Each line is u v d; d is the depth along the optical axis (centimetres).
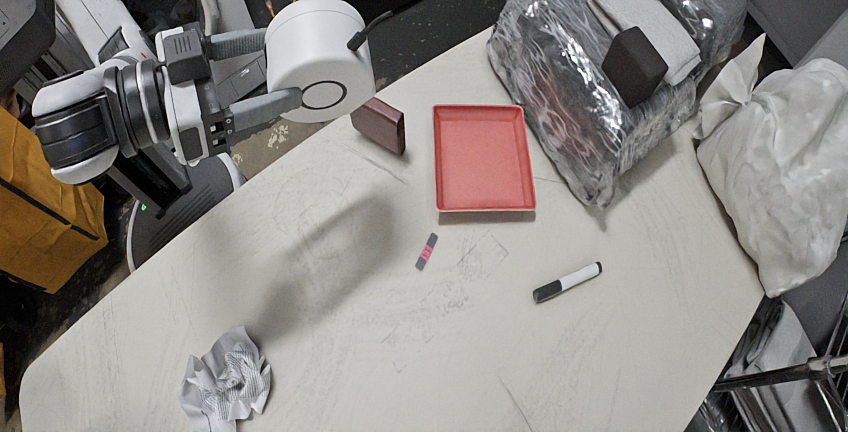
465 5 180.3
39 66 55.9
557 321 54.2
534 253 57.7
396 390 50.6
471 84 68.7
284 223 58.5
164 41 25.1
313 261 56.5
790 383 58.4
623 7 51.0
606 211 60.5
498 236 58.5
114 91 22.7
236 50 33.6
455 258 57.2
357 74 34.2
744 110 49.7
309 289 55.1
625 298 55.4
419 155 63.2
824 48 50.8
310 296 54.7
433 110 62.6
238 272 55.6
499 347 52.8
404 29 173.2
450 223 59.1
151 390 48.7
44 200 84.8
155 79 25.0
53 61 57.7
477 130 64.1
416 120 65.6
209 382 44.3
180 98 25.8
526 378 51.4
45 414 45.4
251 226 58.3
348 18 32.7
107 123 23.6
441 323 53.9
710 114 58.5
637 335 53.4
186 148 27.0
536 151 64.0
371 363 51.7
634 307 54.9
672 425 48.7
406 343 52.8
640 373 51.4
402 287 55.5
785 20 170.9
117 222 136.8
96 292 125.9
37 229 87.8
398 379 51.1
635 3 51.8
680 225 60.0
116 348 50.4
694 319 54.2
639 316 54.4
